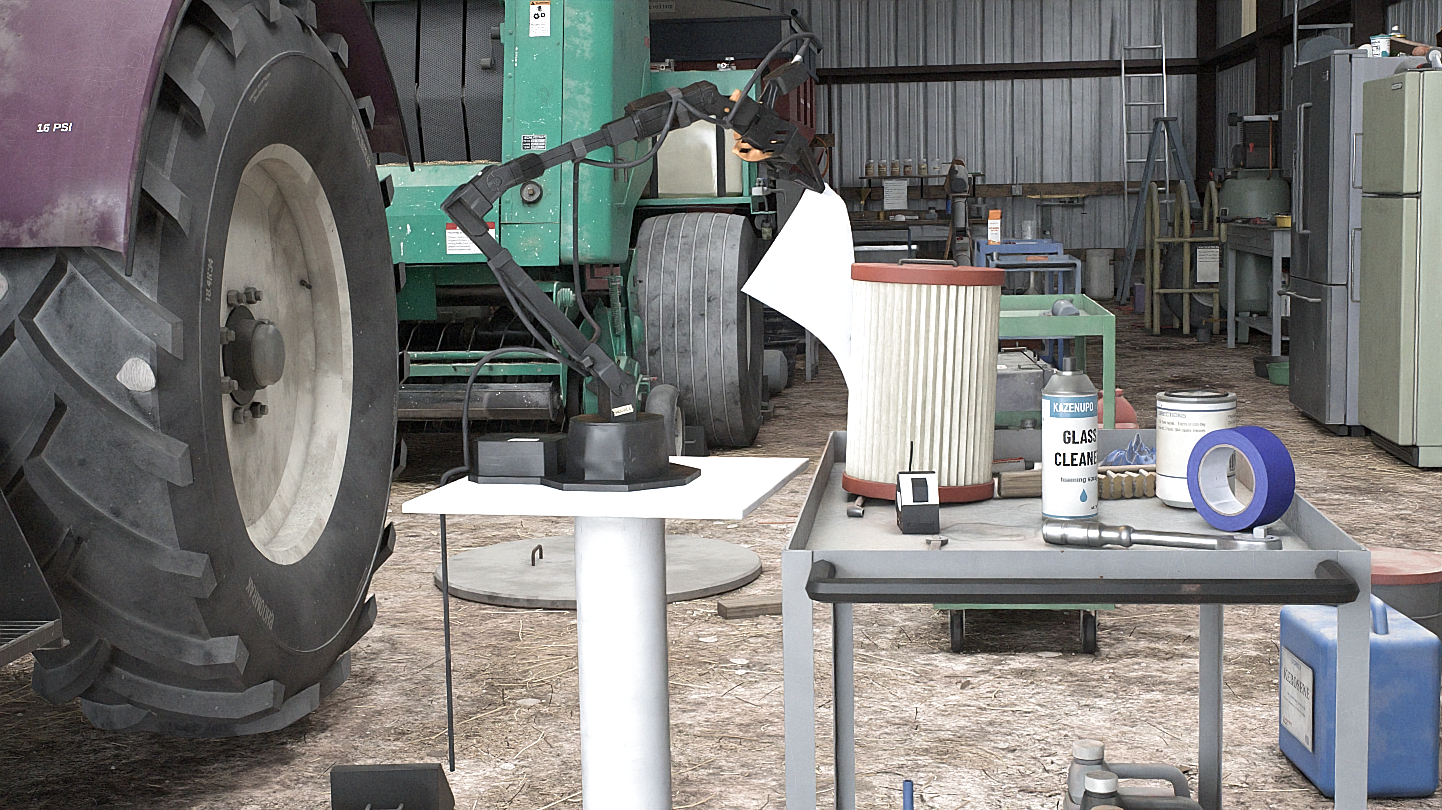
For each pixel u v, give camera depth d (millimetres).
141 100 3253
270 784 3940
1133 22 19853
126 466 3393
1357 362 8768
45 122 3248
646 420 2432
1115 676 4657
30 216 3194
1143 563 1815
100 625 3497
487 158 7855
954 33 20085
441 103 7800
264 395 4277
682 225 8732
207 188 3523
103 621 3505
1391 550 4260
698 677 4732
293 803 3813
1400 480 7559
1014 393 7154
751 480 2447
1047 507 2228
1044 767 3943
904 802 2699
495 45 7781
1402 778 3676
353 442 4543
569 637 5188
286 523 4320
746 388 8606
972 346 2350
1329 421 8812
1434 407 7732
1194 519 2231
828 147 20190
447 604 2558
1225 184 13989
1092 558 1820
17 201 3204
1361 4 12519
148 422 3380
